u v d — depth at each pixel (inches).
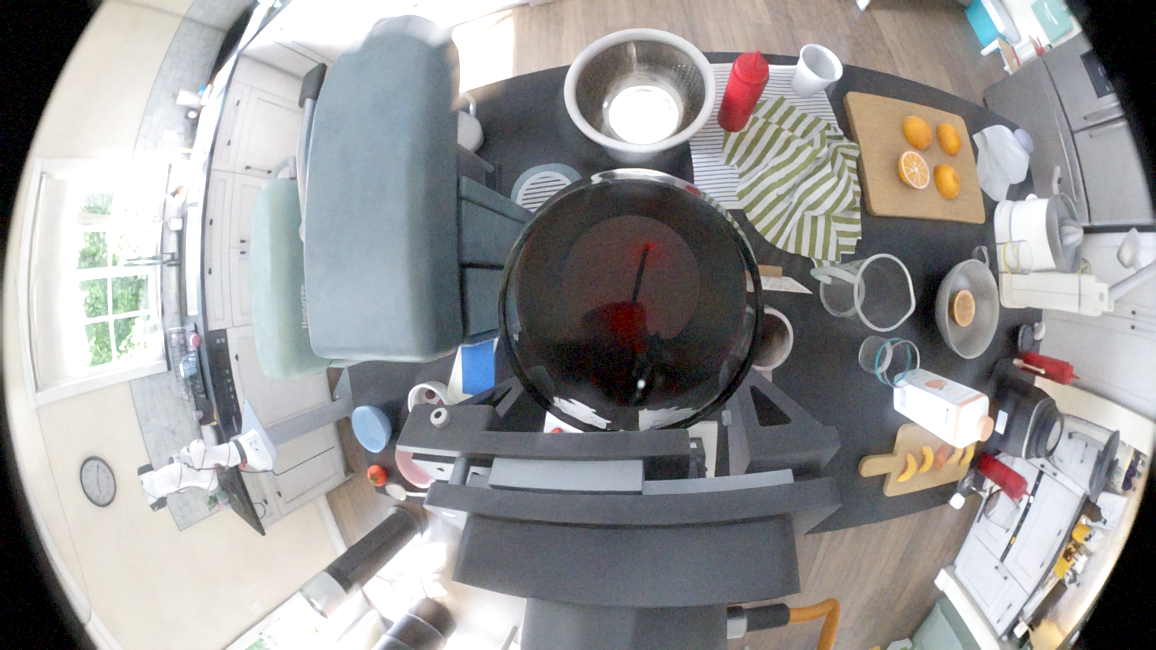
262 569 56.94
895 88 15.94
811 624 58.33
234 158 44.47
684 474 3.34
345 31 46.65
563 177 22.07
